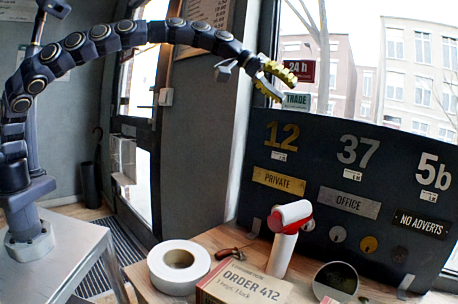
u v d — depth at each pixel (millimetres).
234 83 611
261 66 360
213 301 313
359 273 431
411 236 337
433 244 293
